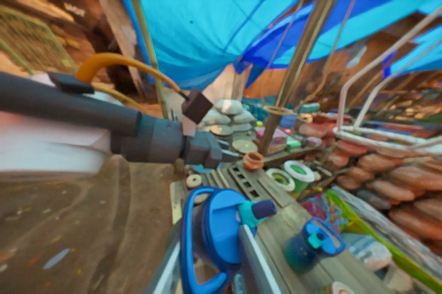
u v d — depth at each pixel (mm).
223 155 244
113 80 4403
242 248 89
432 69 3191
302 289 406
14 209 1266
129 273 929
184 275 74
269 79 5084
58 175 147
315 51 2331
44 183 1466
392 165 1374
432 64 3193
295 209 616
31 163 125
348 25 1768
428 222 1303
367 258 1038
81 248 1034
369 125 3161
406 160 2046
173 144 183
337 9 1378
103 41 5072
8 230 1149
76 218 1190
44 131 134
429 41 2574
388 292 459
